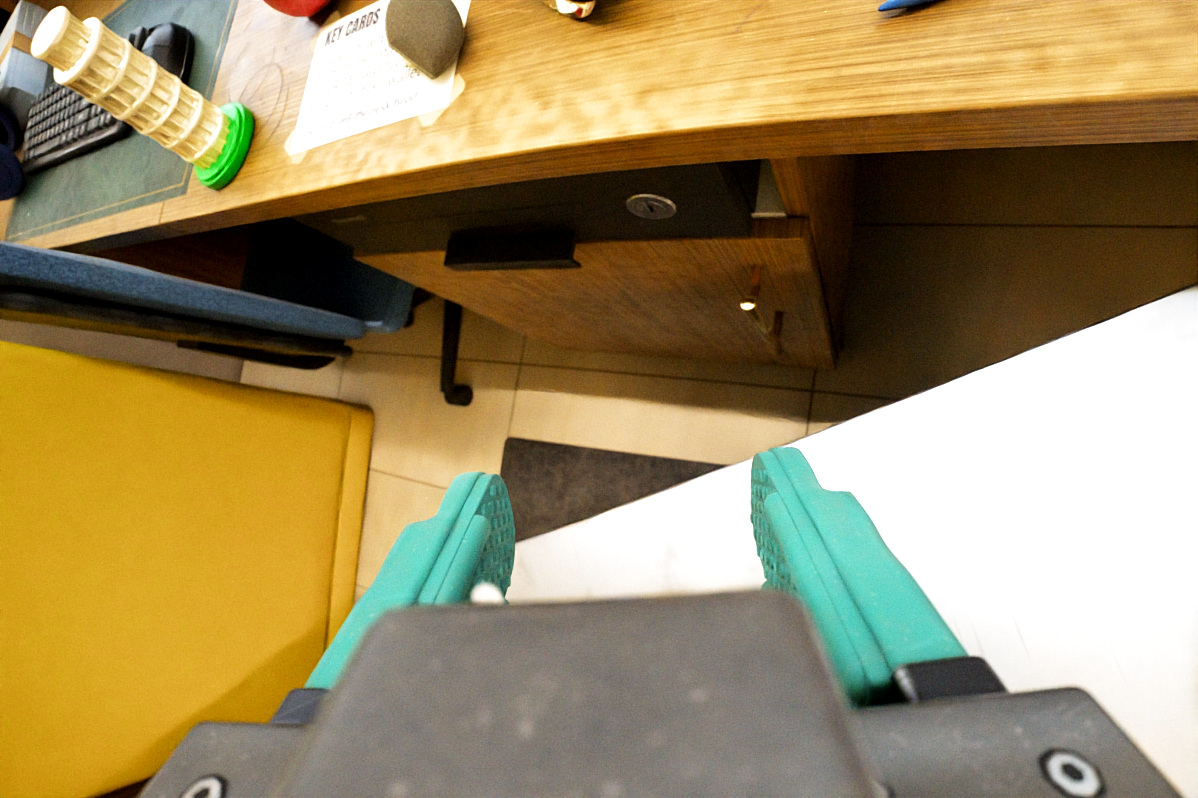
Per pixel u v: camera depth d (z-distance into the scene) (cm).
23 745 75.7
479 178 31.9
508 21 29.9
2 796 73.3
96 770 84.6
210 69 48.3
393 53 34.4
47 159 68.5
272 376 164.1
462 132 30.3
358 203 38.2
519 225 43.8
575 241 43.5
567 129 26.9
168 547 95.0
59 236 64.7
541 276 57.5
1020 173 79.8
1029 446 29.5
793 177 33.0
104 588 85.7
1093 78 16.7
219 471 103.2
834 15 21.2
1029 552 29.0
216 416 102.0
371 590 8.9
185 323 54.0
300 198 38.4
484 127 29.6
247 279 94.2
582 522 42.3
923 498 31.9
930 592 31.1
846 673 6.5
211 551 102.4
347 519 132.3
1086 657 27.0
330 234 52.4
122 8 65.7
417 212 43.8
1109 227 73.7
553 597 42.8
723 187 32.2
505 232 45.9
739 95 22.8
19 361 74.0
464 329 128.7
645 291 57.1
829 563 8.3
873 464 33.5
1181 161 70.0
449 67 31.5
